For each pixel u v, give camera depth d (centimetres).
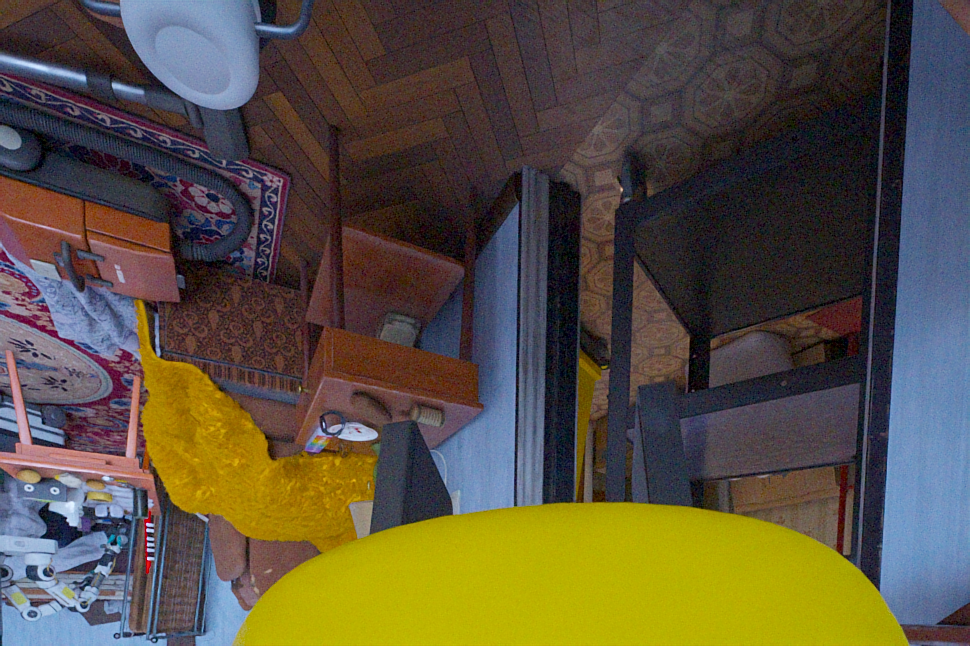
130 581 467.2
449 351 175.2
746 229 125.1
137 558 393.3
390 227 152.8
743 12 96.4
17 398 234.1
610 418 128.3
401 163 130.6
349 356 124.5
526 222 131.5
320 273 143.1
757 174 109.3
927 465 56.7
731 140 122.8
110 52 105.1
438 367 134.9
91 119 119.1
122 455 383.7
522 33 100.6
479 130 121.2
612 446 128.3
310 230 154.6
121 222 130.0
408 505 6.4
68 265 129.8
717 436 133.2
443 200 142.3
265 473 171.9
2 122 116.3
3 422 270.7
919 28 56.7
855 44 101.6
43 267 136.1
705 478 175.6
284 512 189.9
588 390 214.1
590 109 115.7
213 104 10.3
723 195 115.0
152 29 8.9
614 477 128.3
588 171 132.1
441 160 129.5
